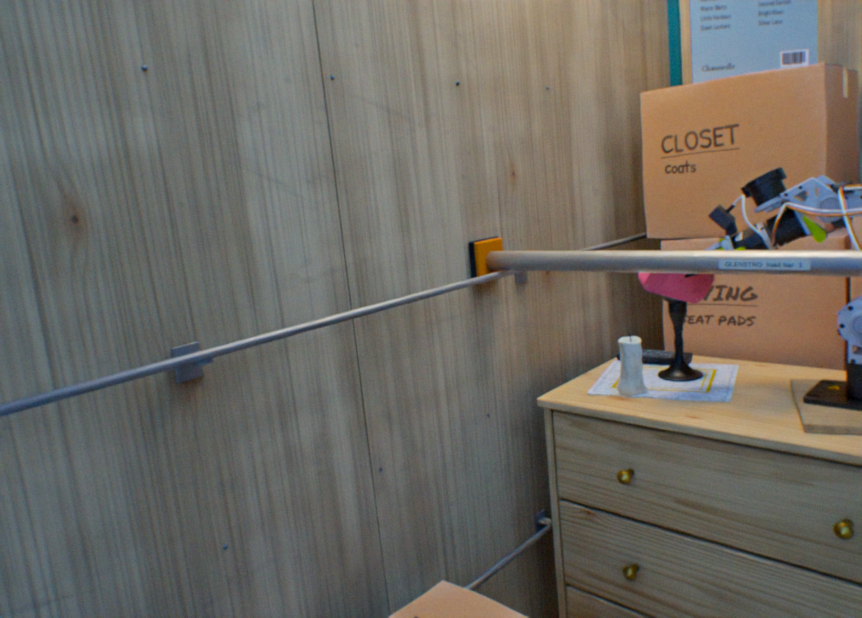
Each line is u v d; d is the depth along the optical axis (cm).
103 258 86.8
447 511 137.6
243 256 101.3
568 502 148.6
